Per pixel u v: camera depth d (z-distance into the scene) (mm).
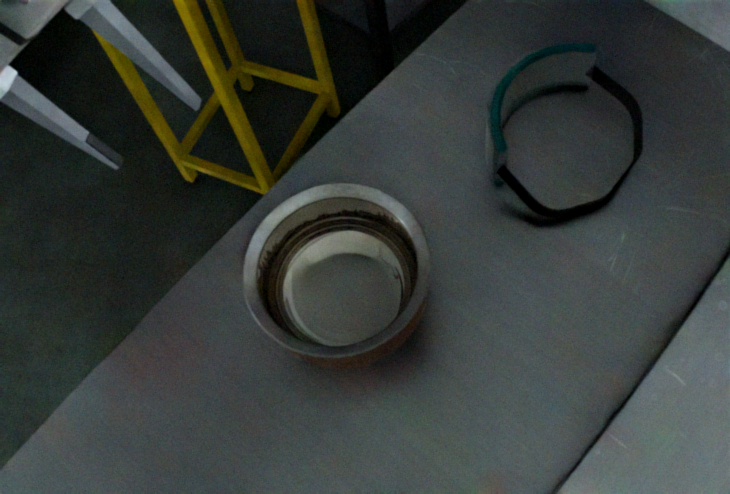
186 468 601
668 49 710
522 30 740
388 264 646
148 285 1855
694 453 343
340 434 598
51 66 2223
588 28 732
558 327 610
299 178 700
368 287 641
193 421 617
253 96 2053
